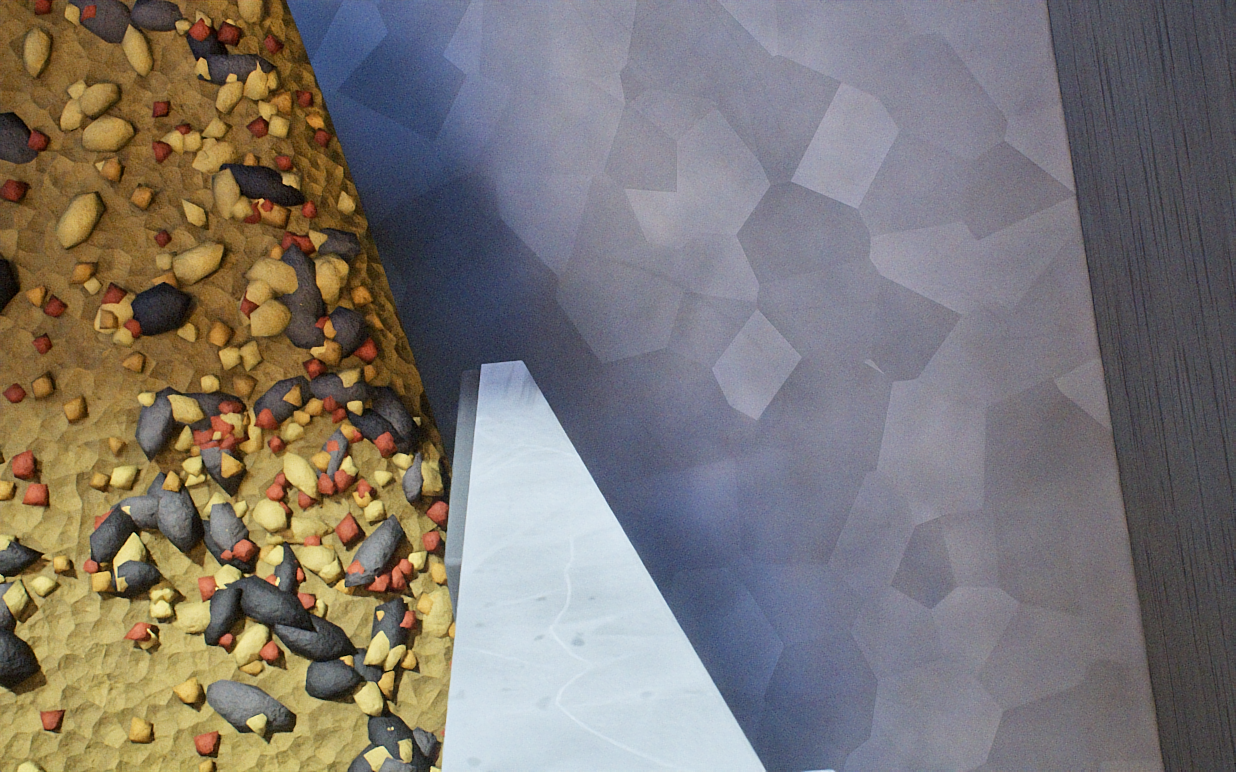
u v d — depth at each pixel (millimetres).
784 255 339
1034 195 344
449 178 336
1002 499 338
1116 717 336
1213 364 290
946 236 342
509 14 340
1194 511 305
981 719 334
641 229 338
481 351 334
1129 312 323
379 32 338
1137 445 327
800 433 336
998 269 342
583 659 160
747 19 343
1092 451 340
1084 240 344
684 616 332
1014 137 344
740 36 343
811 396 337
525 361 334
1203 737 313
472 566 173
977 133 344
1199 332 294
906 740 333
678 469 334
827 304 339
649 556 332
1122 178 318
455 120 337
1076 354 341
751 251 339
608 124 339
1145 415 321
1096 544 338
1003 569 337
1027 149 344
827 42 344
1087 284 343
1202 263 290
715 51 342
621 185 338
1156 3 295
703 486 334
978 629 335
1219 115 277
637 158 339
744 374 337
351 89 337
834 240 340
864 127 343
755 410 336
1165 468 315
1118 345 330
